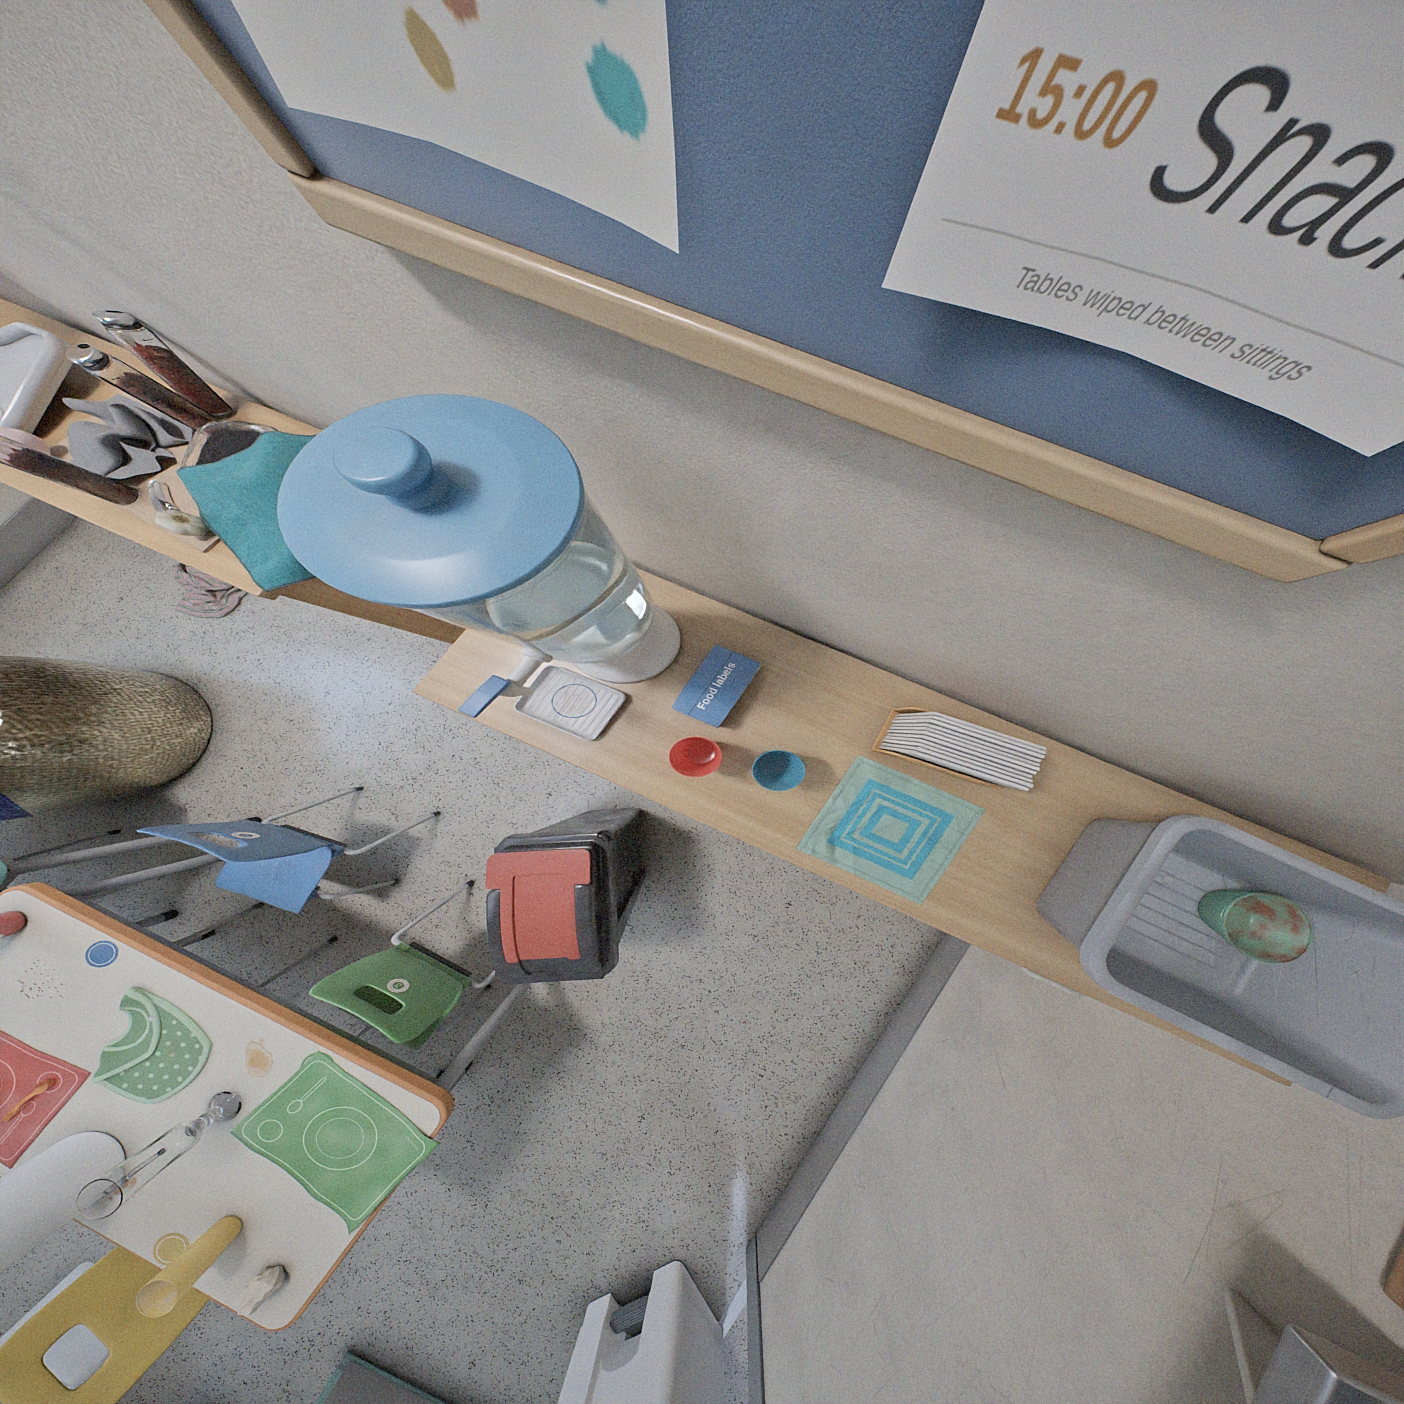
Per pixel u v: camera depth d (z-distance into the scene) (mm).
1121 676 346
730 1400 1076
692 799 566
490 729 1337
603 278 182
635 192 141
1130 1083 690
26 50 202
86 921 788
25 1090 743
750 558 431
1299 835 561
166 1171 725
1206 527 170
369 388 418
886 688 588
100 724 1089
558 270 183
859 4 91
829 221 130
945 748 461
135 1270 803
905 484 237
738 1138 1164
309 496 211
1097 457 167
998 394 159
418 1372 1086
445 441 214
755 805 564
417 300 260
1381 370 109
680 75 113
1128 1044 724
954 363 155
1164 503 168
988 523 240
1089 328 127
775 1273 1015
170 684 1292
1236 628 238
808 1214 1041
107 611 1399
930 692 587
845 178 119
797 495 291
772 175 125
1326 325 106
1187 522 172
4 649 1380
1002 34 86
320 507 209
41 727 1005
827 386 181
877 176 116
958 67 94
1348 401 117
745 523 362
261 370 499
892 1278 801
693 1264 1120
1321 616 206
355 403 474
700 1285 1113
